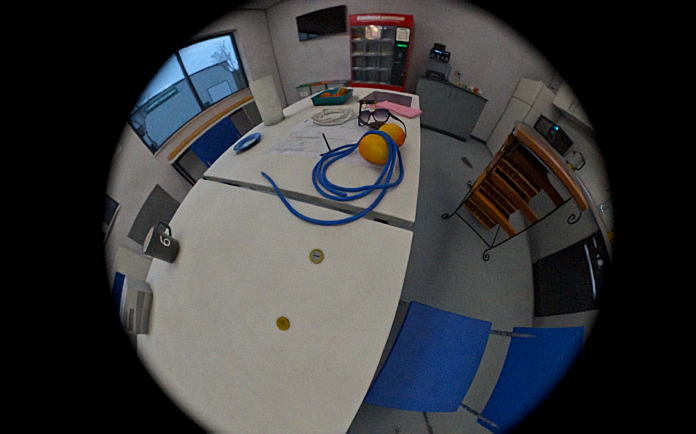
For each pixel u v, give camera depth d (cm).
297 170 30.7
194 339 11.7
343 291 18.9
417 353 33.4
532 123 77.9
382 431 33.4
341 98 53.1
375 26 68.5
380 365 62.4
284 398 10.1
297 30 82.3
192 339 11.5
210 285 17.7
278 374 12.2
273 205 26.0
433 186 127.5
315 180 27.9
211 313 15.2
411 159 32.5
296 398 10.4
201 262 19.7
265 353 13.7
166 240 16.6
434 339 35.2
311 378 12.5
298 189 27.7
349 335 16.0
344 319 17.1
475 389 41.8
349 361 14.2
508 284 79.4
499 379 16.4
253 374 11.5
